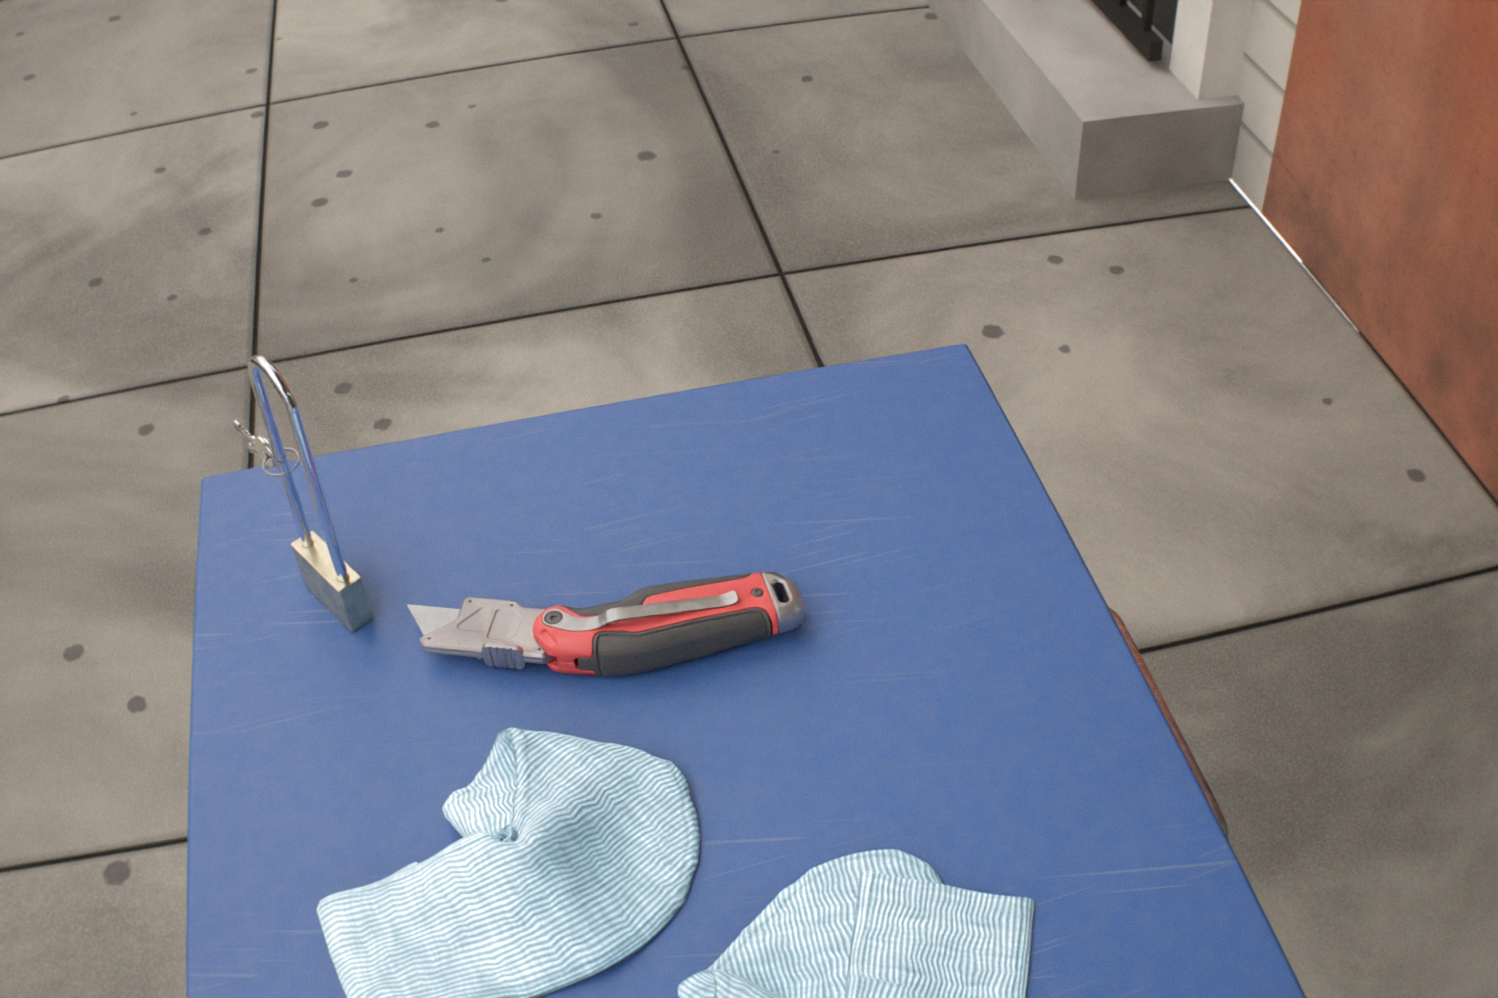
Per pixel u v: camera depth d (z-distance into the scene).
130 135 3.005
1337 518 2.060
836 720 0.598
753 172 2.760
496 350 2.404
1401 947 1.571
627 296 2.497
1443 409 2.171
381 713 0.609
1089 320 2.404
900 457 0.708
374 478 0.712
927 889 0.531
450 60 3.151
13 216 2.802
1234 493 2.105
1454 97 1.986
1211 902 0.529
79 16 3.482
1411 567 1.986
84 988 1.595
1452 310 2.100
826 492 0.693
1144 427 2.213
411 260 2.601
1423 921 1.592
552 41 3.190
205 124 3.014
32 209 2.815
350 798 0.578
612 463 0.713
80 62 3.286
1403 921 1.595
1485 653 1.868
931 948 0.514
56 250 2.699
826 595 0.647
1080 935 0.523
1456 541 2.017
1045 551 0.660
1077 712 0.596
